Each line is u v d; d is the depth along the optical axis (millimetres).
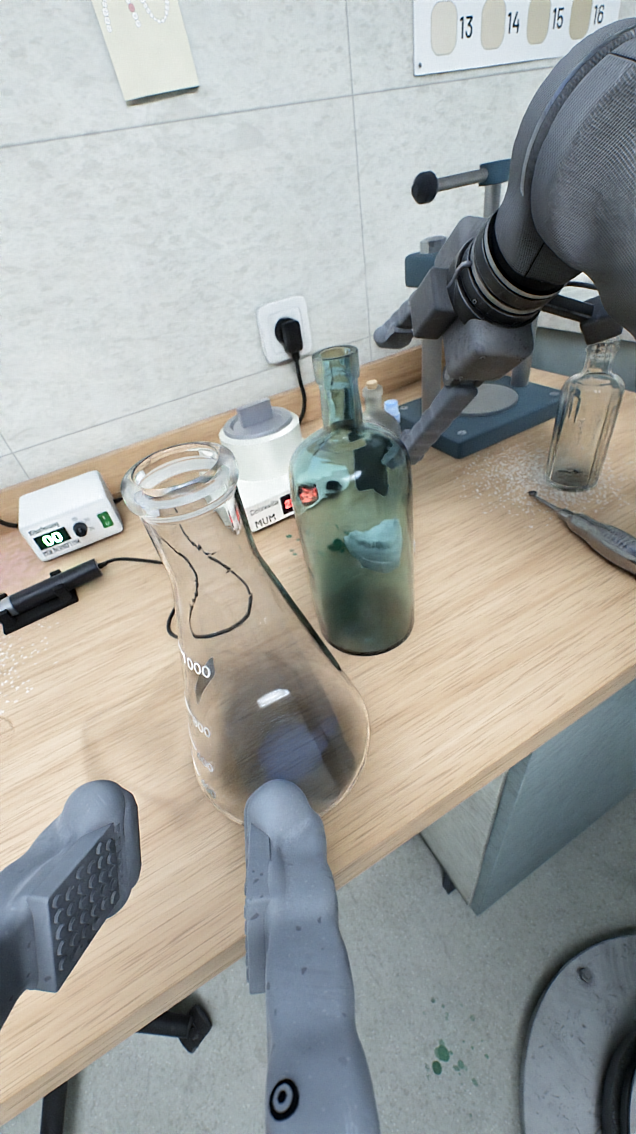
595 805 751
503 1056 722
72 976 250
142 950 254
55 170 500
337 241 678
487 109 680
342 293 723
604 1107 630
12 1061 227
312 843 122
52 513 549
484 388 698
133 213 551
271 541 537
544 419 647
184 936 256
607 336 328
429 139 664
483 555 459
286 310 686
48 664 439
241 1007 816
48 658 446
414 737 325
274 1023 79
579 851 913
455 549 473
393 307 777
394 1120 690
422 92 628
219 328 665
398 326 433
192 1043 762
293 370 752
